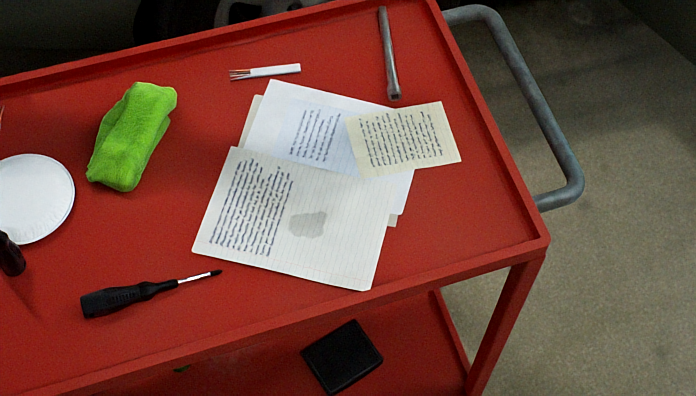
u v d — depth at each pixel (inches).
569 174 45.05
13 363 39.38
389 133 46.20
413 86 47.95
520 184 44.15
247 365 62.45
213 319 40.82
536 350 73.88
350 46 49.13
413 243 43.22
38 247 42.24
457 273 41.65
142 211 43.44
